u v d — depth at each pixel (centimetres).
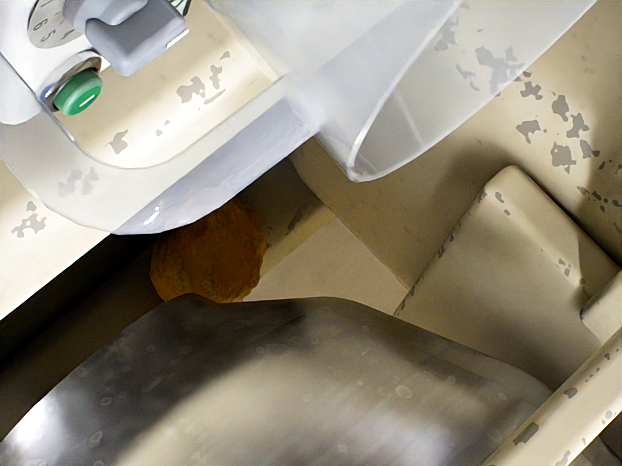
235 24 54.8
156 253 80.4
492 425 58.0
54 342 82.1
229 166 86.0
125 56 40.0
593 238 66.1
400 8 66.6
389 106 72.6
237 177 83.4
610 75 65.1
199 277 78.8
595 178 64.4
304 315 62.5
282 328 61.2
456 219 75.0
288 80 59.9
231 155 84.3
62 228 52.6
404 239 81.2
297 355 59.5
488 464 50.2
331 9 56.9
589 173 64.4
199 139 56.9
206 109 54.7
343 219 85.9
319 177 84.4
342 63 73.4
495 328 73.7
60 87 44.0
